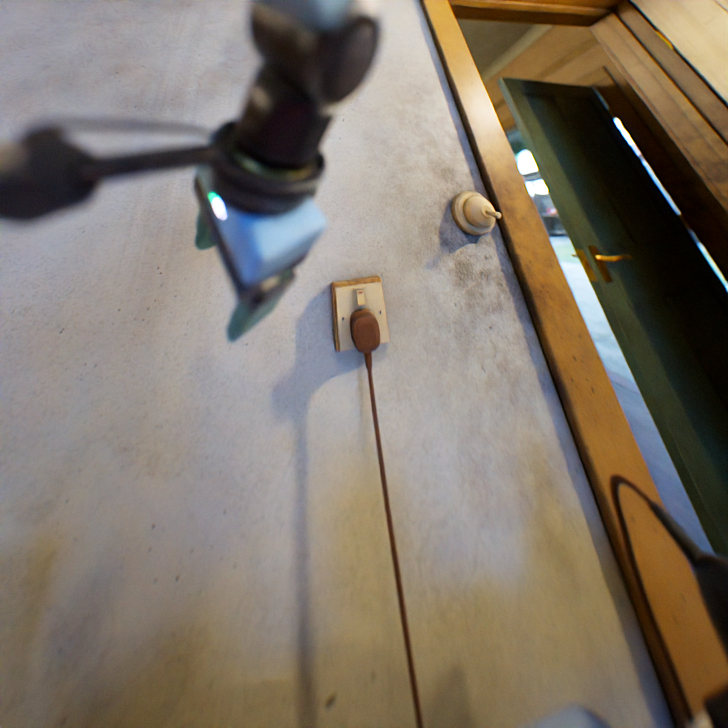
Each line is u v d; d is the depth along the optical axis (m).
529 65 1.933
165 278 0.318
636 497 0.279
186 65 0.468
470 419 0.301
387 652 0.221
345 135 0.452
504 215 0.409
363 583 0.236
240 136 0.100
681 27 0.724
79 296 0.298
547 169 1.066
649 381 0.764
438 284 0.363
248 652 0.211
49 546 0.220
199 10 0.537
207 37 0.507
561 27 1.680
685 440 0.714
